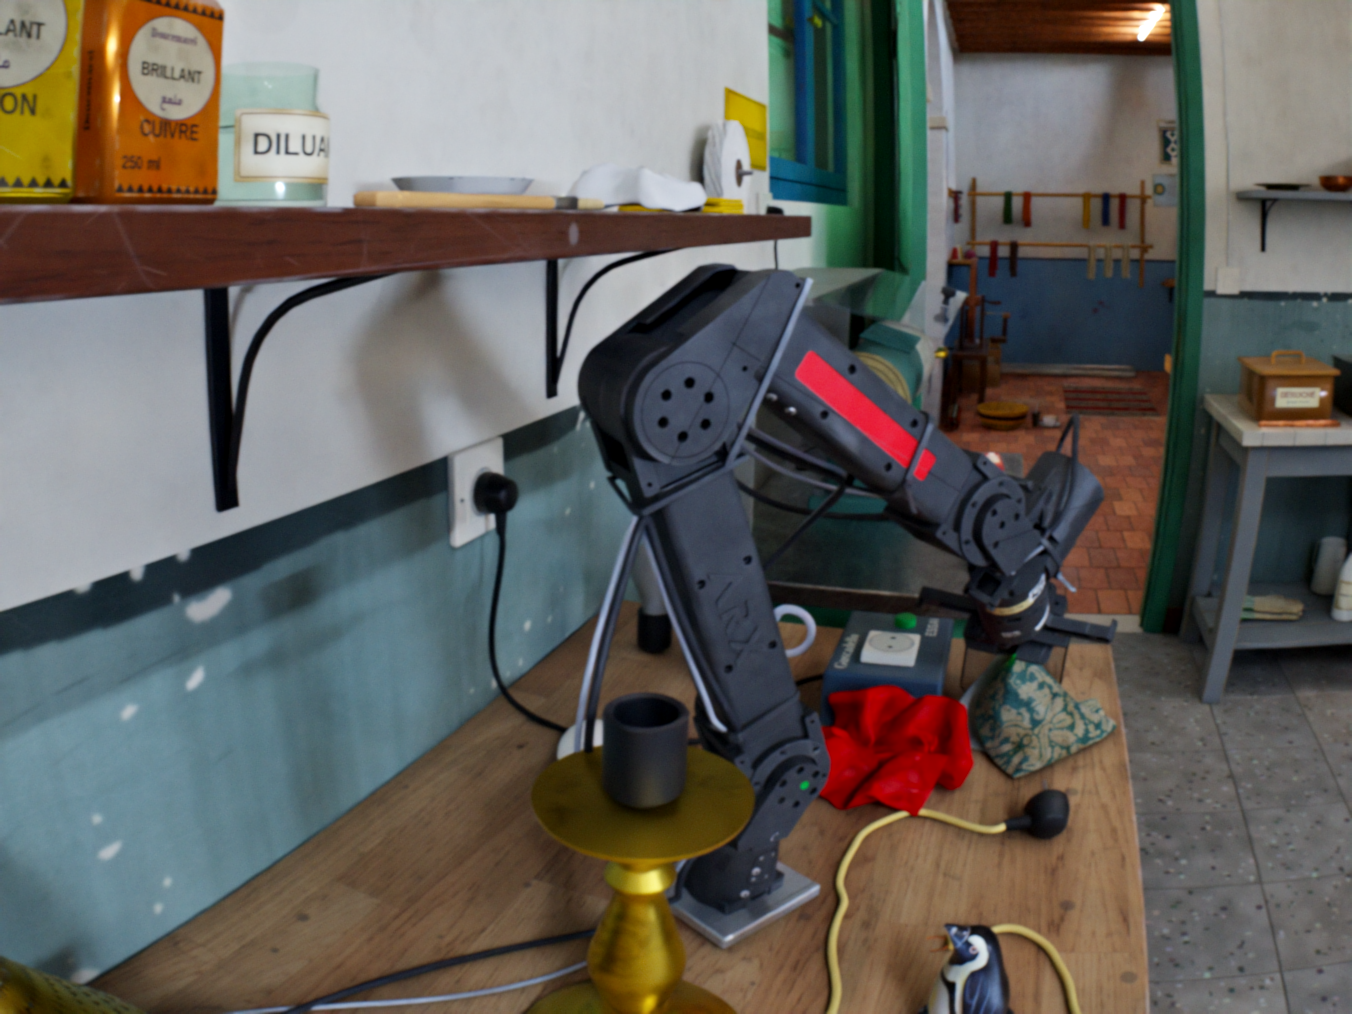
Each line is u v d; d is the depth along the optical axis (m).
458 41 0.793
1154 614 2.544
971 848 0.564
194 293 0.531
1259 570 2.400
